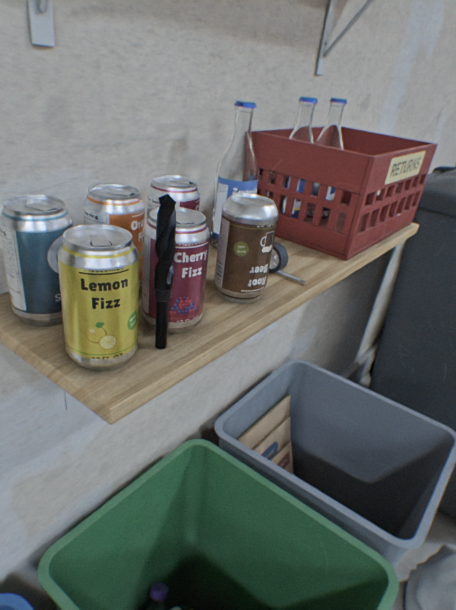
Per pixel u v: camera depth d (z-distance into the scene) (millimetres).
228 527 975
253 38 675
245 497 910
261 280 541
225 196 650
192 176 691
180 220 429
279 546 893
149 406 855
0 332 453
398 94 1197
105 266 352
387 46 1033
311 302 1309
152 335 471
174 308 453
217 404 1087
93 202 473
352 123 1051
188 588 1154
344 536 787
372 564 762
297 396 1287
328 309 1454
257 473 887
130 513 842
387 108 1177
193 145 666
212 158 711
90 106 510
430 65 1296
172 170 653
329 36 821
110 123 540
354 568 789
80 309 370
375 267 1688
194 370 451
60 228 418
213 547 1034
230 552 999
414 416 1095
